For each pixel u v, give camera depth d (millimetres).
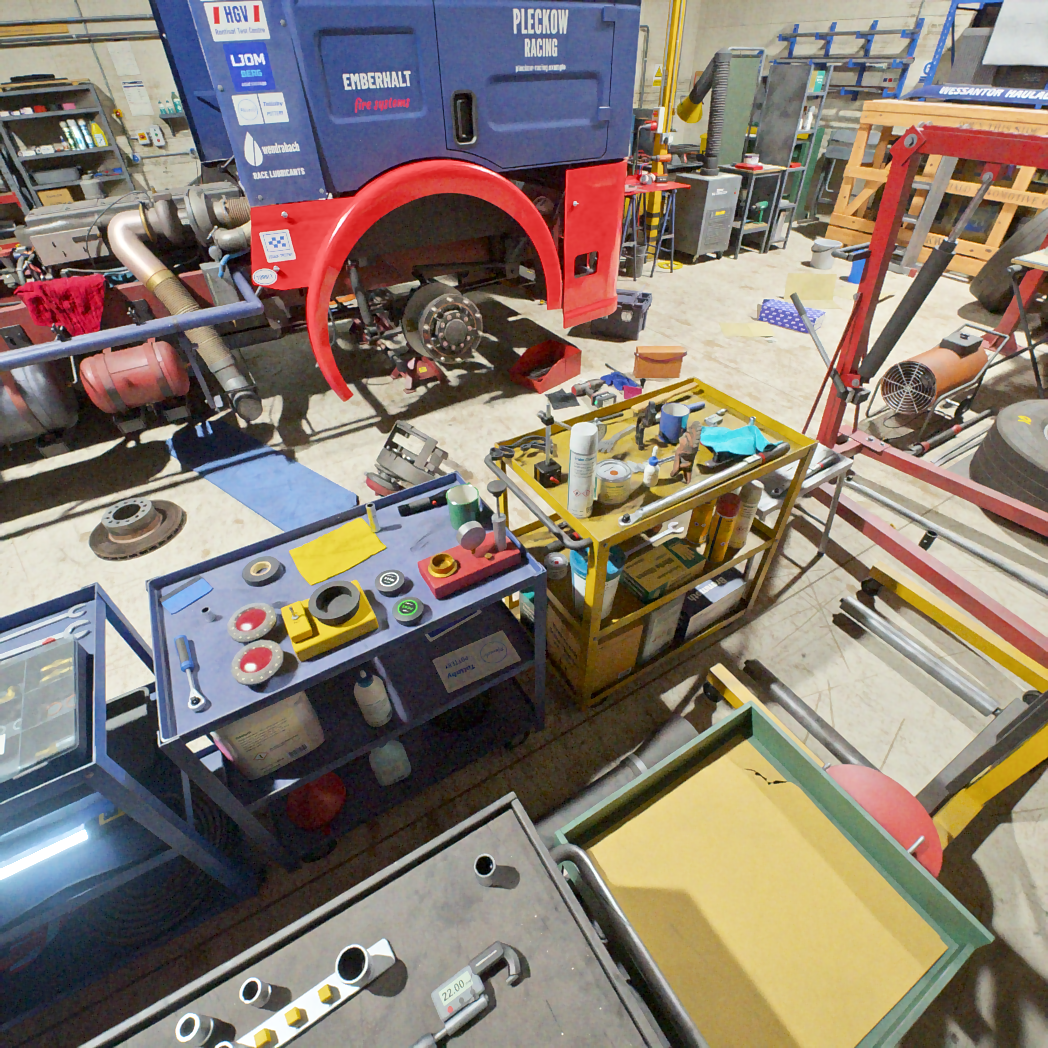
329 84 2178
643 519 1329
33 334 2659
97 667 1004
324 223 2444
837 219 6029
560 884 605
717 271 5606
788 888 916
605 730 1809
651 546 1771
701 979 826
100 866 1085
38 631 1108
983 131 1734
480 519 1369
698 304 4863
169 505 2751
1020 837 1507
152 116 5431
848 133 6441
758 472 1429
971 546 2373
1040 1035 1183
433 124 2453
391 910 600
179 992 536
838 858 948
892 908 886
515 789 1669
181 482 2968
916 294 2083
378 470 2783
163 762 1254
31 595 2344
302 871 1507
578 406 3485
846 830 985
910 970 821
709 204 5368
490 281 3750
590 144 2886
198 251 2881
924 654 1893
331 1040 516
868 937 857
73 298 2609
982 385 3592
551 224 3769
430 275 3554
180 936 1390
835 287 5163
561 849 715
